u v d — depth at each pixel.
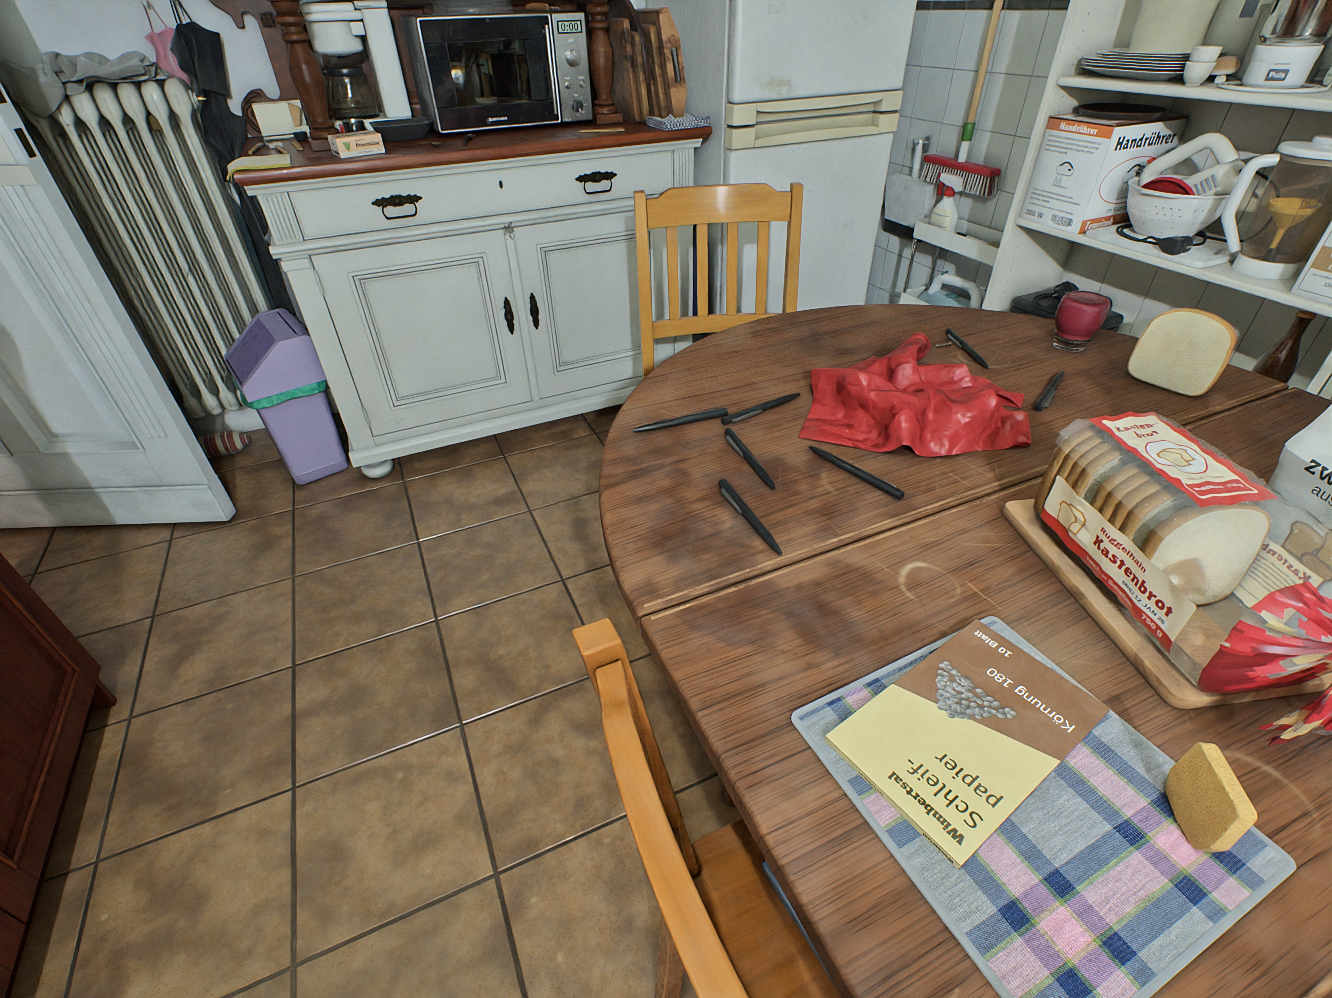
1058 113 1.590
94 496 1.866
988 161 2.064
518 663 1.510
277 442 1.981
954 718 0.511
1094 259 1.826
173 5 1.713
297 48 1.585
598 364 2.203
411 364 1.955
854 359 1.042
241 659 1.538
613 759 0.372
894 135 2.380
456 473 2.129
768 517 0.731
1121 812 0.459
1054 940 0.398
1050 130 1.586
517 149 1.712
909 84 2.260
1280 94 1.197
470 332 1.975
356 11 1.704
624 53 1.852
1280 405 0.900
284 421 1.955
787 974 0.641
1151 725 0.515
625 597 0.653
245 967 1.042
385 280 1.796
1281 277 1.321
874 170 2.115
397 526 1.918
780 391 0.963
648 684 1.455
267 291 2.093
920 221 2.223
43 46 1.659
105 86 1.632
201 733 1.382
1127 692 0.540
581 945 1.056
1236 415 0.882
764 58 1.777
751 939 0.665
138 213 1.782
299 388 1.920
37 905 1.122
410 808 1.243
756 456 0.829
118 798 1.272
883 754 0.489
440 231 1.760
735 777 0.489
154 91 1.663
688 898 0.313
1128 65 1.409
